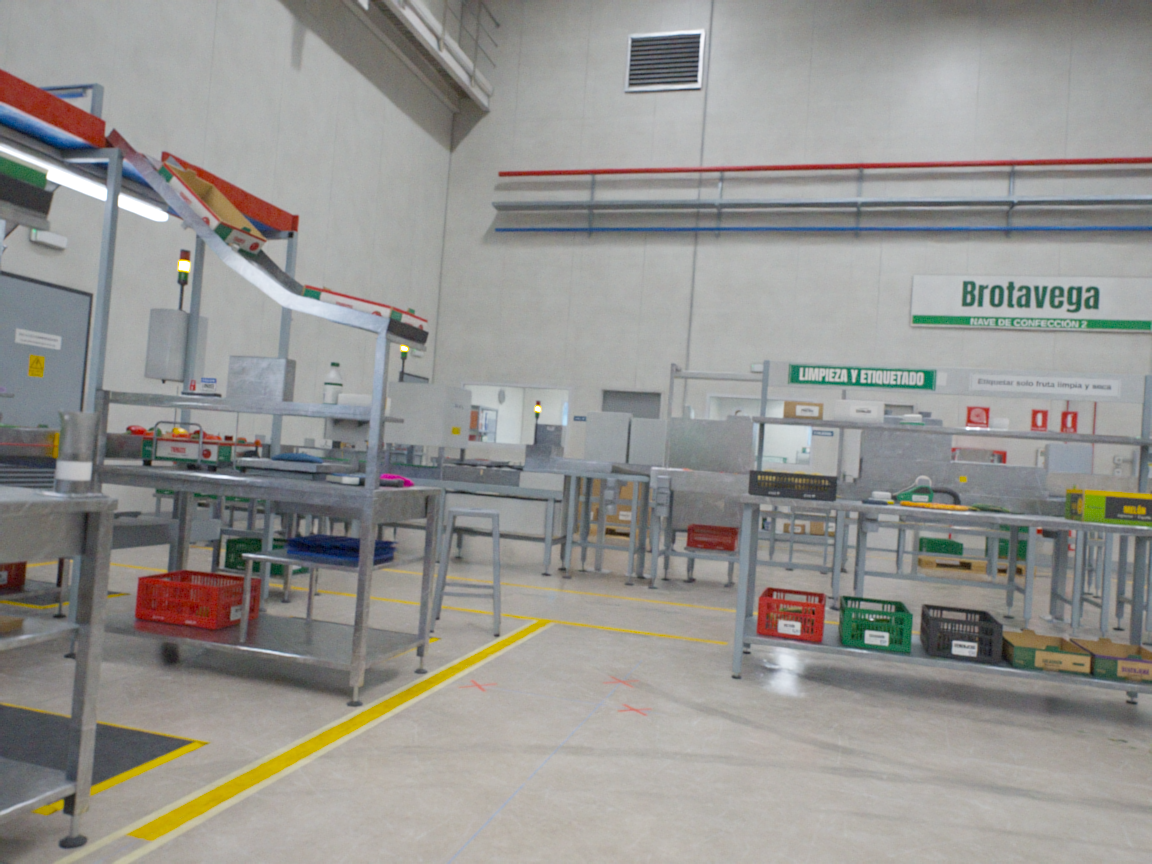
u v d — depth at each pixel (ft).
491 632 15.152
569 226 44.298
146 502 26.891
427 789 7.972
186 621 11.727
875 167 39.787
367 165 38.274
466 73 43.023
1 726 8.681
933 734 10.915
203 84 28.119
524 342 44.677
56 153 11.855
